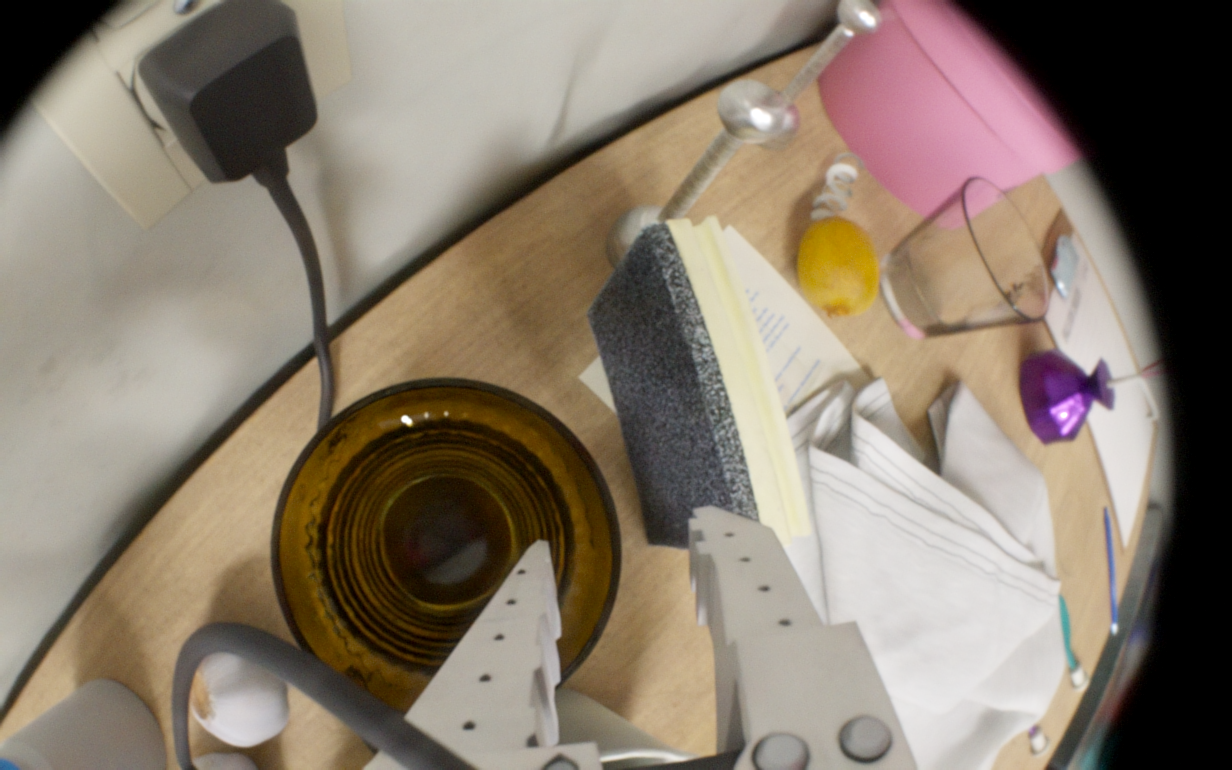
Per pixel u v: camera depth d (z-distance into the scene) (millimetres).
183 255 137
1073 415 266
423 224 252
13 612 180
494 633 93
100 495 198
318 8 87
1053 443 296
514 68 177
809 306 276
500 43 155
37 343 106
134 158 86
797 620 80
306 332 255
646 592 250
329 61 107
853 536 242
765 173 280
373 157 172
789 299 273
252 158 94
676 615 252
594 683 244
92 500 194
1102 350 343
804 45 358
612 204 262
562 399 251
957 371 294
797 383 270
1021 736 293
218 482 225
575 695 224
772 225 277
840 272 239
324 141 144
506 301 250
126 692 204
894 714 50
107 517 217
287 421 231
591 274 257
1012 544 235
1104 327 349
